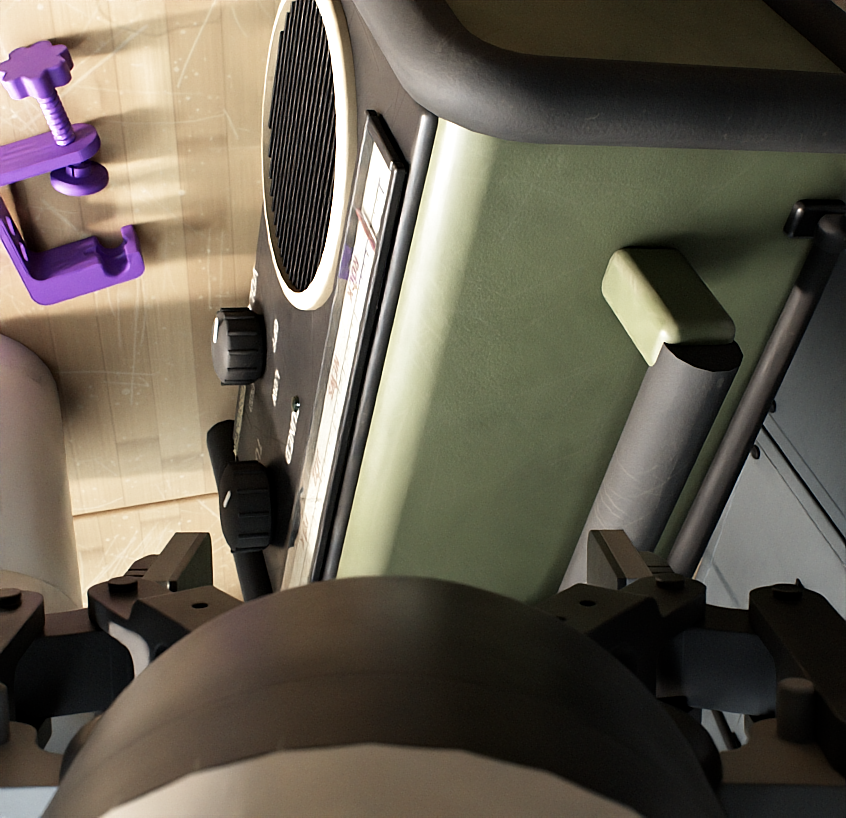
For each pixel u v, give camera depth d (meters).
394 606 0.118
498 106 0.300
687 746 0.125
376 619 0.114
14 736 0.168
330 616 0.116
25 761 0.160
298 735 0.090
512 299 0.356
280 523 0.497
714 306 0.337
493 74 0.298
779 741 0.164
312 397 0.440
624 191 0.341
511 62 0.300
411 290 0.353
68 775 0.114
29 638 0.194
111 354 0.567
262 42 0.485
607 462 0.418
